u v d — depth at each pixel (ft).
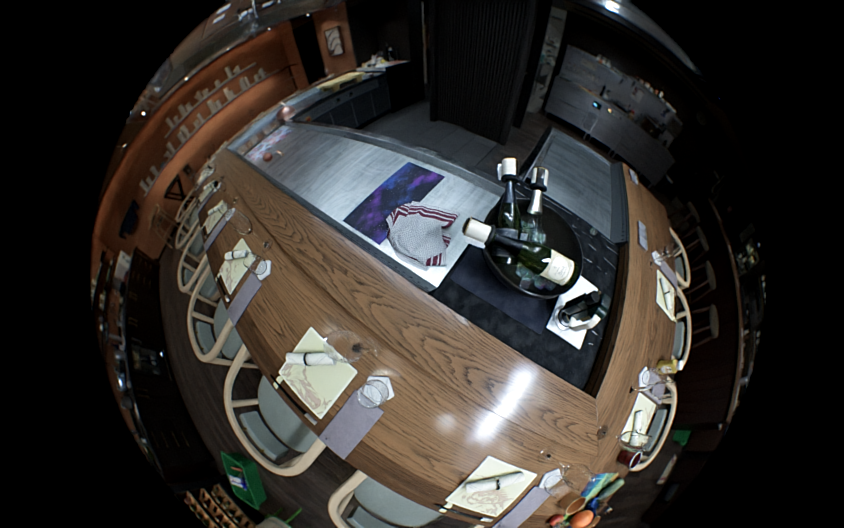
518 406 1.456
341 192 2.890
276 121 4.671
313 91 5.659
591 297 1.384
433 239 2.458
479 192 2.821
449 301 2.112
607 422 1.237
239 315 1.911
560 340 1.897
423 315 1.813
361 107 6.685
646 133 4.617
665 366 1.301
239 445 2.695
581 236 2.431
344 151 3.375
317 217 2.300
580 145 3.674
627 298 1.792
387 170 3.053
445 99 6.706
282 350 1.794
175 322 4.041
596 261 2.271
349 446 1.408
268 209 2.428
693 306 3.234
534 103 9.736
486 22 2.748
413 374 1.739
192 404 2.814
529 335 1.942
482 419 1.546
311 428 1.471
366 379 1.715
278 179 3.198
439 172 3.003
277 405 2.326
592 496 0.838
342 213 2.713
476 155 6.643
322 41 4.990
